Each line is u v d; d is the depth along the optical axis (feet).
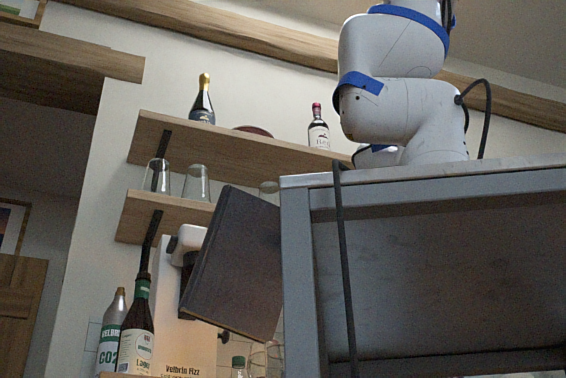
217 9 8.137
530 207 2.111
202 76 7.034
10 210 10.100
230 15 8.143
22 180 10.290
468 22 9.245
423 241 2.253
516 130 9.204
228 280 3.607
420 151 2.769
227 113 7.427
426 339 2.888
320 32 8.959
